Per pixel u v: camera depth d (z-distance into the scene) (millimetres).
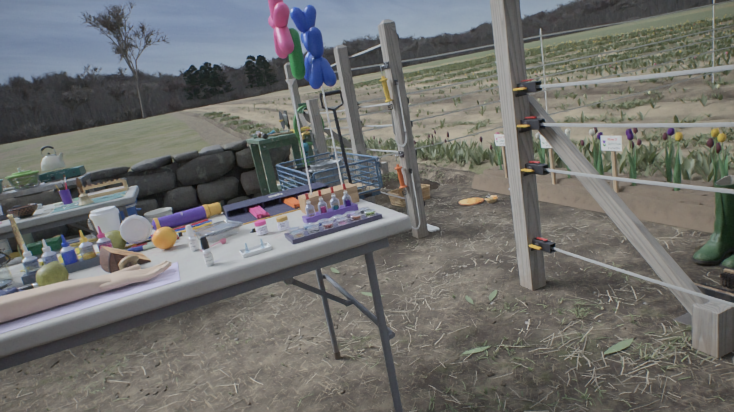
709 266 2264
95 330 1059
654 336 1815
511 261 2744
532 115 2156
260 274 1162
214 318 2736
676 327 1845
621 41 24474
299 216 1523
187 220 1718
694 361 1639
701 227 2675
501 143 4154
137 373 2276
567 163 2042
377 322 1393
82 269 1377
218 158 5488
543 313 2123
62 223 2734
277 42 1436
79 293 1087
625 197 3127
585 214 3293
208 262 1176
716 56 12968
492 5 2075
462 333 2085
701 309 1636
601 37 31255
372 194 3576
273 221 1522
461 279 2631
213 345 2411
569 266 2540
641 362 1683
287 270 1211
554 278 2436
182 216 1707
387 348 1402
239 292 1172
